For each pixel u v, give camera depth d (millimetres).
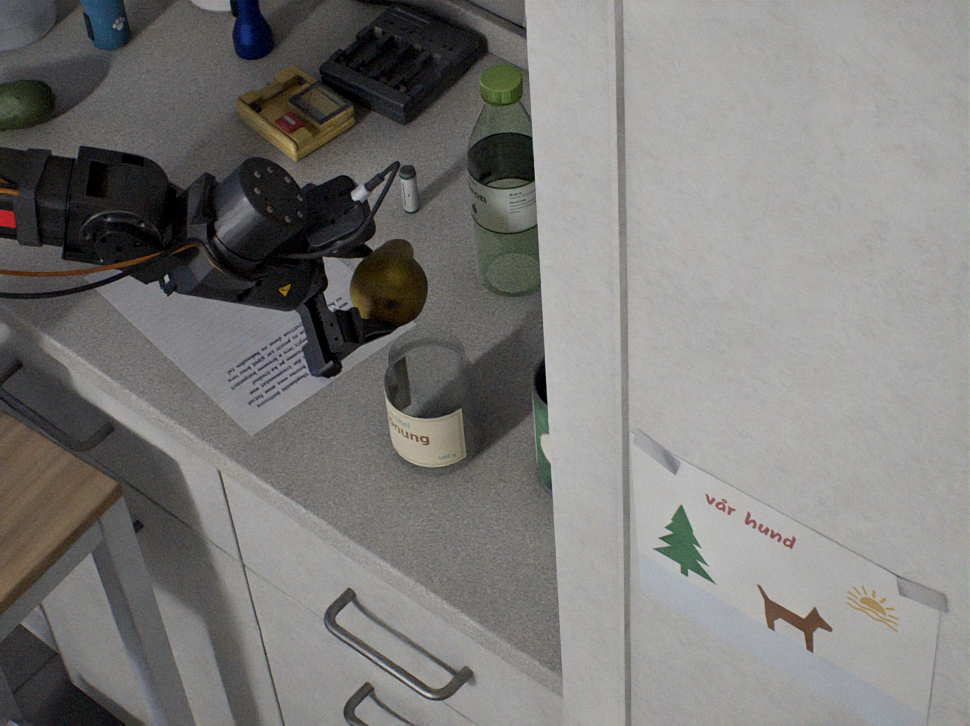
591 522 1246
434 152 1950
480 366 1772
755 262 987
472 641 1667
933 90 838
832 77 873
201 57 2059
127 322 1826
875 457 1019
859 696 1167
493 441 1718
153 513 1966
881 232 913
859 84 865
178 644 2161
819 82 880
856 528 1068
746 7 881
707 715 1303
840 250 940
